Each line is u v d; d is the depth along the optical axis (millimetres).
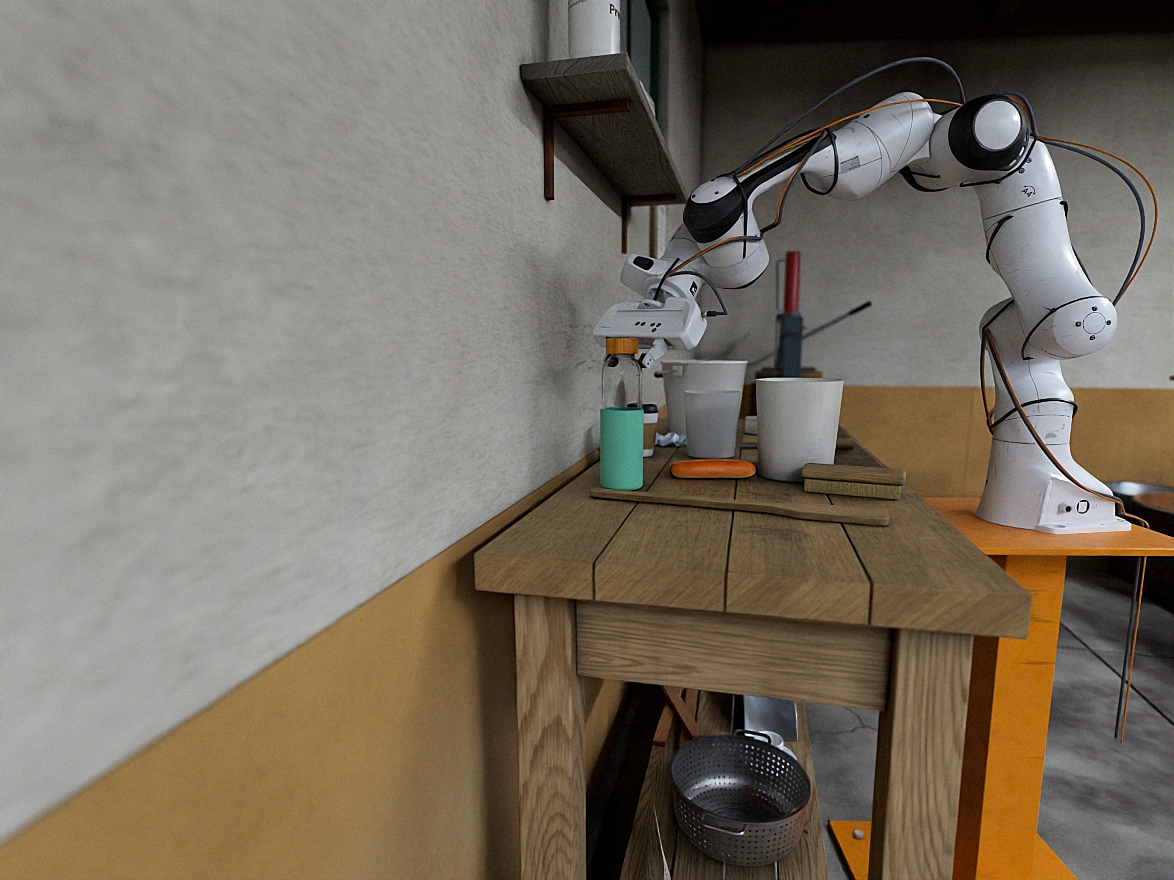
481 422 853
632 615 774
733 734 1314
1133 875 1362
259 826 477
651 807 1279
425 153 687
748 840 1078
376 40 593
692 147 3416
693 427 1365
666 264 1082
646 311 1088
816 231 3806
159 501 390
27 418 317
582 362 1350
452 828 802
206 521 424
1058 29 3317
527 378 1022
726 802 1271
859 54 3620
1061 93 3426
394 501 649
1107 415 3591
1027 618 618
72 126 333
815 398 1078
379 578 627
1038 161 1025
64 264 332
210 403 424
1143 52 3319
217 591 435
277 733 493
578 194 1277
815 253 3825
